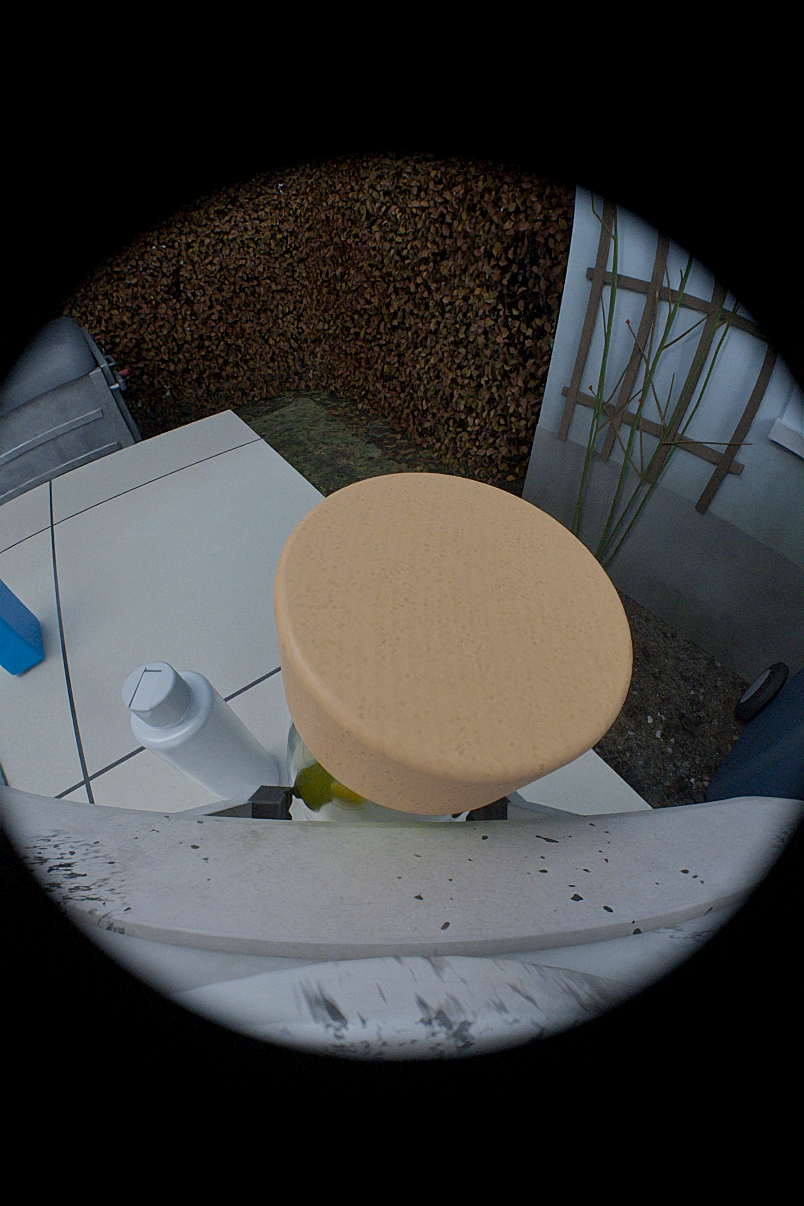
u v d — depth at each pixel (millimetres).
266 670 394
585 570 71
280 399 2541
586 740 51
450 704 50
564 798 307
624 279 847
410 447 2051
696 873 53
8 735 347
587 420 1161
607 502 1246
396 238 1402
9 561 527
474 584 64
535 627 60
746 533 935
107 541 541
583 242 876
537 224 987
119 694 380
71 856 53
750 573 973
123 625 438
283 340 2383
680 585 1169
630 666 60
